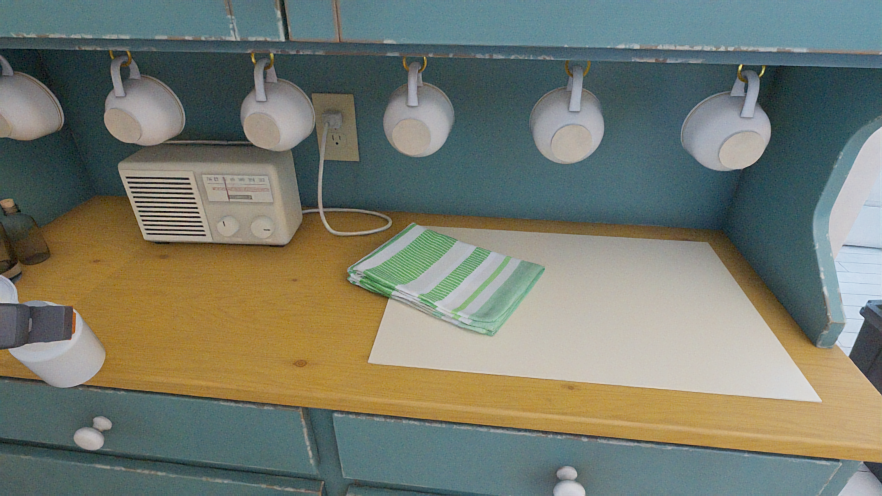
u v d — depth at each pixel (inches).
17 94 23.33
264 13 15.58
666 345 22.10
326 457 24.13
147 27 16.27
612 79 27.61
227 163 26.81
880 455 17.74
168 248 29.59
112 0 15.93
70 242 30.19
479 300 24.33
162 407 22.33
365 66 28.87
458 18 14.99
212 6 15.66
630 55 15.64
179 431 23.18
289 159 28.87
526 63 27.71
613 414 18.85
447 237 29.42
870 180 28.71
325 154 31.98
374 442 21.80
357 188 33.28
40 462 26.35
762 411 18.97
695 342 22.27
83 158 34.63
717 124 19.94
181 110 24.21
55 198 32.71
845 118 21.08
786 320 23.77
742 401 19.40
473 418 19.31
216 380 20.33
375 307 24.62
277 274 27.17
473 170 31.57
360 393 19.75
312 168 32.88
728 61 15.39
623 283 26.33
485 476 22.16
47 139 31.85
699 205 30.98
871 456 17.82
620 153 29.82
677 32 14.48
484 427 20.48
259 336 22.71
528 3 14.55
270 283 26.42
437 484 22.94
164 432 23.38
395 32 15.43
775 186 25.99
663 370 20.75
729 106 19.91
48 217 32.27
